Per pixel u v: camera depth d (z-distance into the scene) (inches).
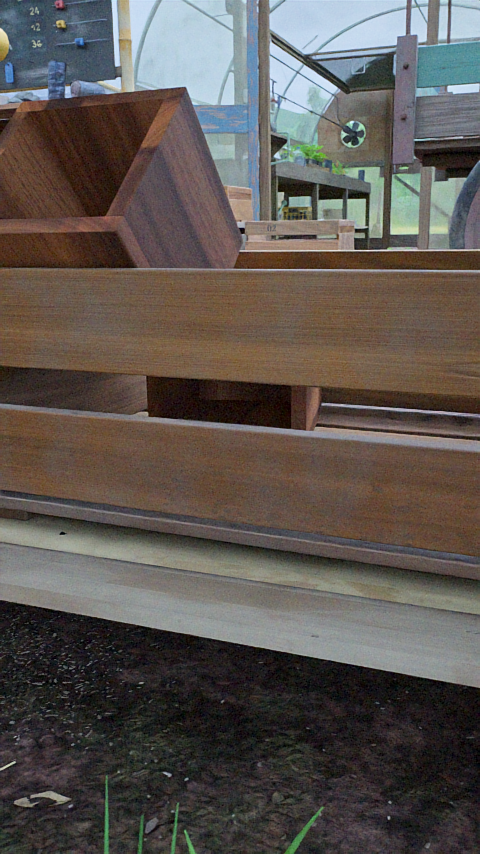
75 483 19.14
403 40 74.70
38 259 18.28
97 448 18.62
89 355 18.05
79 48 151.99
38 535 20.25
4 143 20.00
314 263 28.39
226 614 15.86
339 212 342.39
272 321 16.08
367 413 28.50
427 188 194.84
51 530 20.39
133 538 19.68
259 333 16.26
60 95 147.74
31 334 18.54
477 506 15.37
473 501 15.37
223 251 21.89
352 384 15.74
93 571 17.75
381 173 379.42
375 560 16.51
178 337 17.02
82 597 16.83
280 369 16.28
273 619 15.58
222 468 17.41
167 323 17.04
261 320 16.17
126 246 17.06
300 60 293.40
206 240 20.80
